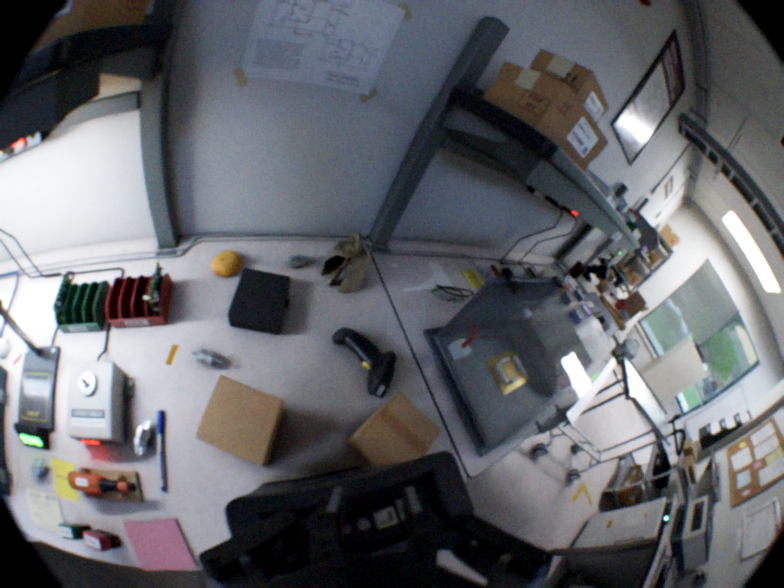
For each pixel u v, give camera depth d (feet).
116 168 0.895
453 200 2.727
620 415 7.827
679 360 7.020
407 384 1.805
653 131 2.507
